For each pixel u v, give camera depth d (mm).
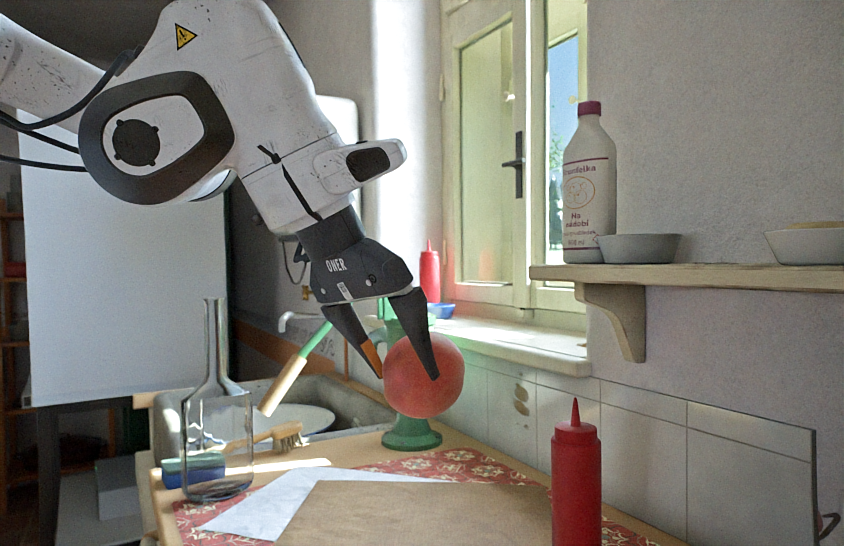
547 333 1229
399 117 1668
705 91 738
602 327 904
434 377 513
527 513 868
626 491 865
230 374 3416
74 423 3492
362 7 1676
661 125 797
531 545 774
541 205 1350
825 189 621
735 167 707
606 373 900
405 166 1682
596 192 785
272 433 1148
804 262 522
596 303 787
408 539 791
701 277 590
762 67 675
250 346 3185
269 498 938
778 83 660
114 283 2125
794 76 645
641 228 832
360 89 1711
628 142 848
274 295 2695
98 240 2096
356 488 966
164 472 1004
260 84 439
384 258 475
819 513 640
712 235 736
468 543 778
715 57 725
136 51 470
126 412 3184
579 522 663
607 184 784
